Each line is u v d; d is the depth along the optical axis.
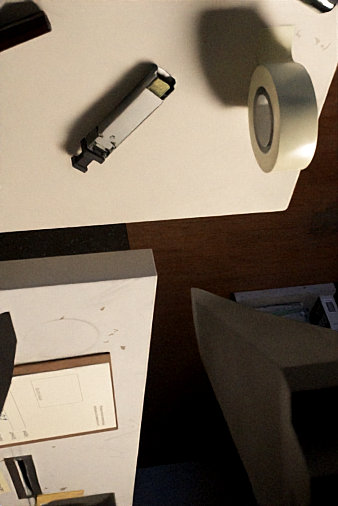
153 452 3.353
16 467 0.709
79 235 0.479
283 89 0.286
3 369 0.153
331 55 0.320
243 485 2.148
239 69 0.317
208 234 1.886
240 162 0.372
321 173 1.752
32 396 0.562
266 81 0.297
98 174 0.359
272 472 0.110
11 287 0.436
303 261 2.101
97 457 0.732
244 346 0.112
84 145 0.329
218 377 0.142
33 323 0.474
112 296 0.464
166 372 2.596
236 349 0.119
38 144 0.333
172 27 0.291
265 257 2.041
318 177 1.764
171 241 1.881
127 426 0.672
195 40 0.299
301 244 2.017
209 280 2.091
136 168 0.361
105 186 0.368
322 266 2.148
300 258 2.083
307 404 0.089
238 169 0.377
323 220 1.933
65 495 0.817
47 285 0.439
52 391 0.561
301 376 0.091
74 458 0.721
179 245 1.904
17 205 0.368
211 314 0.135
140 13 0.282
